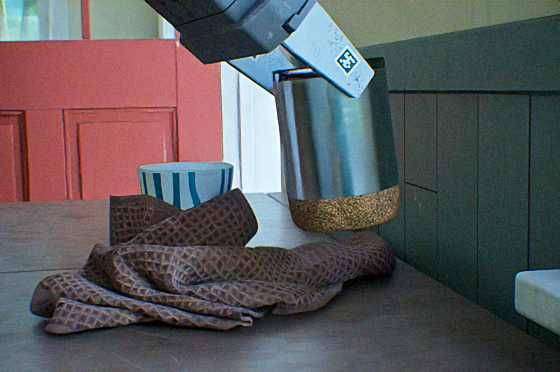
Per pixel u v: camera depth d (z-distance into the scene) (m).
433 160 0.812
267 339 0.588
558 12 0.577
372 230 1.012
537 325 0.623
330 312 0.655
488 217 0.698
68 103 2.212
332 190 0.548
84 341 0.592
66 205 1.291
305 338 0.589
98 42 2.204
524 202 0.636
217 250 0.645
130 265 0.636
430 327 0.610
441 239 0.800
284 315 0.649
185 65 2.233
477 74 0.690
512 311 0.662
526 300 0.516
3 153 2.216
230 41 0.517
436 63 0.775
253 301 0.633
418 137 0.849
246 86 2.297
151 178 0.725
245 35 0.497
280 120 0.565
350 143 0.543
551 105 0.591
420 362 0.534
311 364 0.534
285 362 0.539
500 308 0.682
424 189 0.838
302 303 0.647
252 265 0.663
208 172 0.721
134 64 2.219
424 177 0.837
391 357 0.545
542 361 0.531
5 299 0.715
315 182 0.551
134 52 2.216
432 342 0.575
